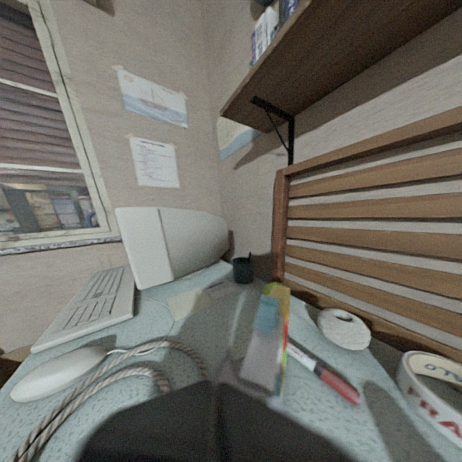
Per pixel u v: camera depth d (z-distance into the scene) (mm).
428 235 262
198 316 330
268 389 78
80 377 211
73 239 617
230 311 341
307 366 205
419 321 285
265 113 416
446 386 181
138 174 679
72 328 295
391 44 255
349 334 220
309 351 235
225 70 648
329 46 252
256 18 476
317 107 387
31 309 564
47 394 193
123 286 466
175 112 720
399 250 295
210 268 619
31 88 497
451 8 211
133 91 620
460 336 249
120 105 606
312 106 396
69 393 190
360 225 364
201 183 856
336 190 373
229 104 376
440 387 180
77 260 613
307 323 293
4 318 531
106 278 531
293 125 445
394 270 305
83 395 186
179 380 204
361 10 208
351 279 405
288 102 379
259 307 120
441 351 268
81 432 159
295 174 456
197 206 867
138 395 189
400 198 284
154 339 275
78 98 558
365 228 357
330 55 267
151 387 197
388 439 143
